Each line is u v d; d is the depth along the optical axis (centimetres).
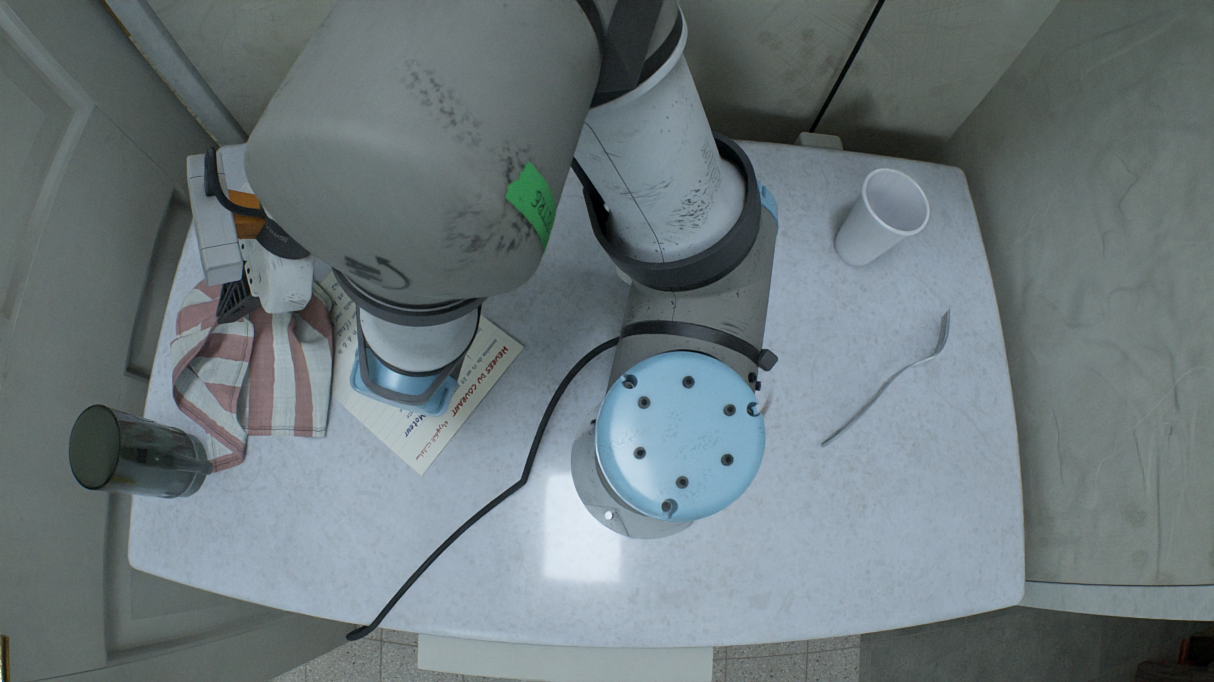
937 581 43.3
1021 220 52.1
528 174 10.9
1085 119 40.2
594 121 20.3
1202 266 27.4
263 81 59.8
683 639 42.3
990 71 52.8
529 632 42.3
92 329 47.5
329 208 10.0
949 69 54.0
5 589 29.7
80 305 45.5
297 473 46.2
